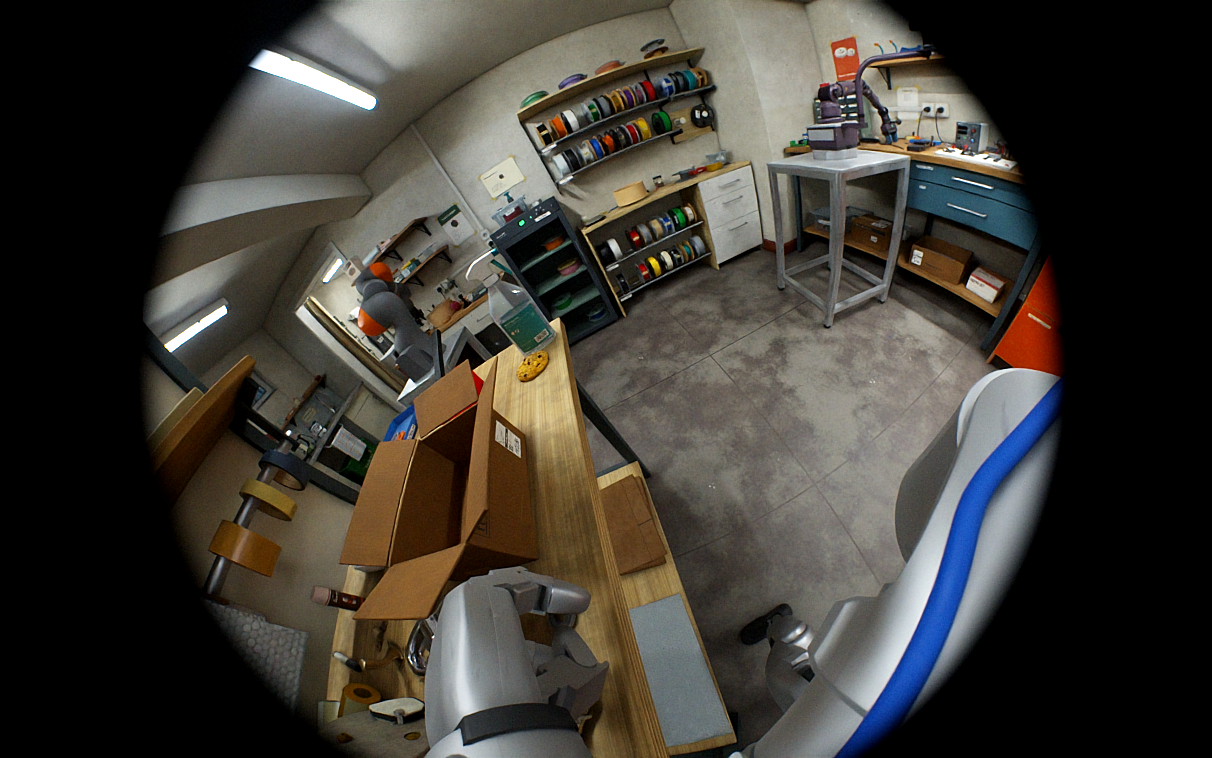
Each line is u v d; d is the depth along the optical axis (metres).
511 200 1.557
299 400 1.698
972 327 0.603
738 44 0.780
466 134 1.300
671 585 0.629
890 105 0.585
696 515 0.930
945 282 0.684
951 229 0.672
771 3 0.521
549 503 0.289
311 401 1.915
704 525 0.887
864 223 1.089
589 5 0.710
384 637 0.206
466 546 0.179
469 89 1.090
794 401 1.036
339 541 0.318
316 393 2.010
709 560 0.784
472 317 1.660
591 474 0.311
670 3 0.803
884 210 1.109
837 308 1.075
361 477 1.882
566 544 0.243
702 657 0.439
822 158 0.753
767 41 0.720
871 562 0.477
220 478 0.149
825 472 0.772
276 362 1.597
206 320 0.558
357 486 1.745
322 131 0.580
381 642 0.198
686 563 0.813
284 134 0.401
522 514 0.269
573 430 0.356
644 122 1.361
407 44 0.472
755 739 0.263
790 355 1.203
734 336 1.488
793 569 0.616
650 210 1.979
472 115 1.222
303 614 0.171
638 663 0.146
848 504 0.648
